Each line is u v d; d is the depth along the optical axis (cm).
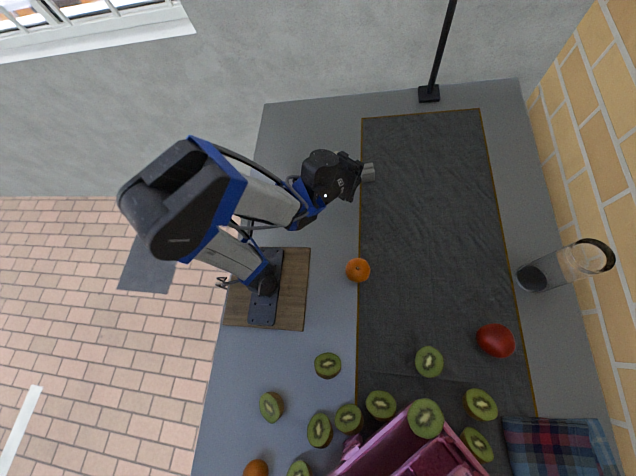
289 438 53.5
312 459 51.5
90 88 103.3
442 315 56.3
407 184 69.2
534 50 73.4
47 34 87.8
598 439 44.5
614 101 56.0
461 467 34.0
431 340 55.0
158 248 27.8
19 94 110.5
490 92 74.9
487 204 63.2
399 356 55.0
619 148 54.4
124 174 163.4
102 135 129.9
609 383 54.5
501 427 47.8
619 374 52.5
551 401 47.8
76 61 92.8
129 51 87.0
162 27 84.1
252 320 62.4
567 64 70.0
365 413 52.5
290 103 88.8
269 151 82.8
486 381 50.7
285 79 90.3
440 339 54.7
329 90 92.3
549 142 75.8
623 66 54.3
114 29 89.0
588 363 48.8
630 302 50.9
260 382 58.5
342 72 85.6
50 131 131.5
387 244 64.3
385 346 56.2
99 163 154.6
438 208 65.2
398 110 78.9
